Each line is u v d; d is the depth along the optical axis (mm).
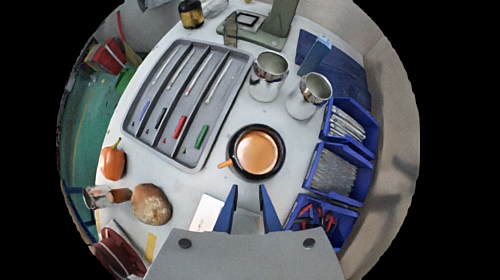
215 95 344
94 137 1094
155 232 300
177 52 361
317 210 312
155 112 336
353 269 145
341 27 358
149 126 331
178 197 316
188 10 278
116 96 1158
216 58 359
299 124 344
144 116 312
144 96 341
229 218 106
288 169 330
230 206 123
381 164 266
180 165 296
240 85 323
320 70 352
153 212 256
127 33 822
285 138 339
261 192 148
